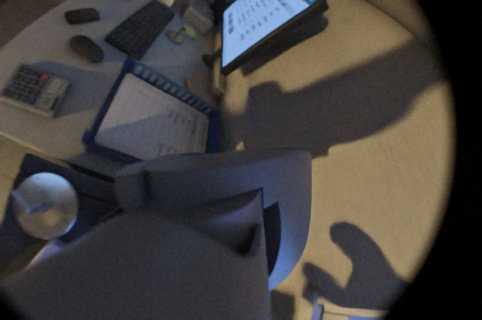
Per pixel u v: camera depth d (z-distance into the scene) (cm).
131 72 39.5
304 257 20.2
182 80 54.4
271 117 39.6
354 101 22.7
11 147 53.6
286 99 37.5
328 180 22.9
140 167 6.6
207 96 61.0
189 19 70.0
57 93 25.1
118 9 43.8
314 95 31.0
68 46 29.8
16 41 20.1
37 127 22.3
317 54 32.9
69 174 16.7
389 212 12.6
